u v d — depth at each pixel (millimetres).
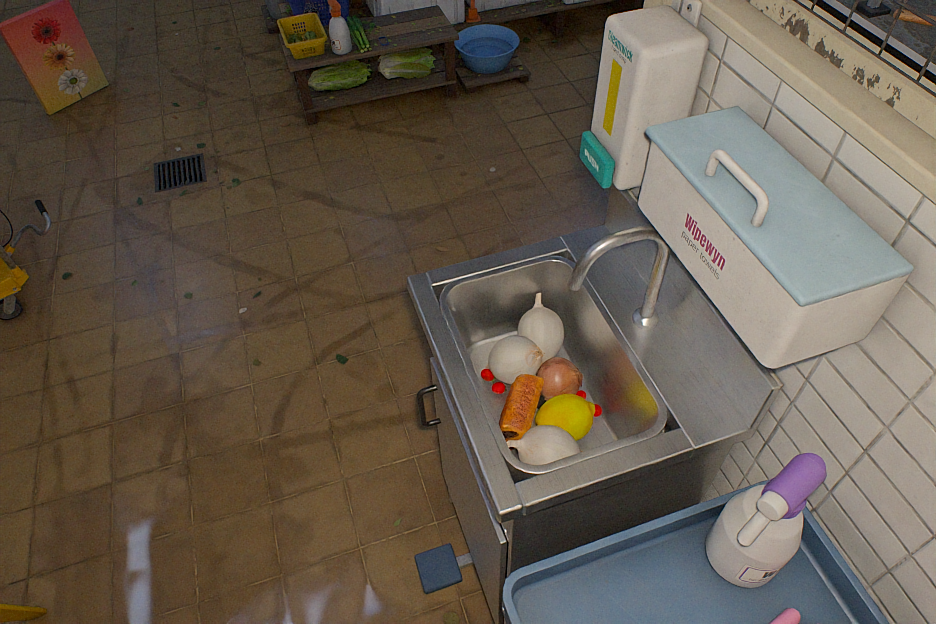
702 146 705
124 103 3039
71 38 2915
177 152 2785
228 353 2091
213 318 2187
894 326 641
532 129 2830
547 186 2583
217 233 2454
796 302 572
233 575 1643
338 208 2529
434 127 2857
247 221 2493
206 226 2481
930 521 663
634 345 999
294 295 2244
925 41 1492
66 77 2971
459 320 1133
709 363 956
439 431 1408
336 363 2056
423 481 1793
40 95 2915
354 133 2843
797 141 699
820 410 777
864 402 706
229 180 2655
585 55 3214
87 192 2628
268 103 3010
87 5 3694
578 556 761
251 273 2317
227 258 2368
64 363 2082
